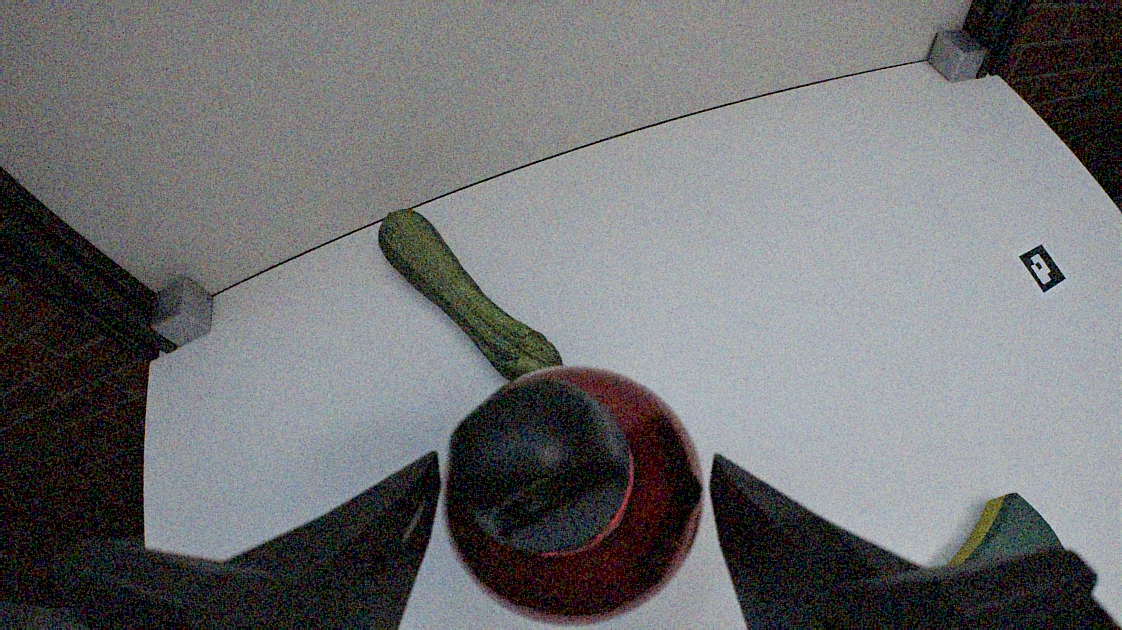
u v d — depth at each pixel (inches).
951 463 9.42
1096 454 8.52
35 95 7.24
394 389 12.38
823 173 13.51
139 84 8.53
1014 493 7.92
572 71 12.74
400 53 10.76
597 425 3.27
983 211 12.15
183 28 8.06
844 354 11.05
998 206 12.14
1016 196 12.20
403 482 4.02
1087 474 8.39
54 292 10.15
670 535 4.35
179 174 10.93
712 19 12.33
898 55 14.96
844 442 10.15
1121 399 8.88
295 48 9.64
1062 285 10.66
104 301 11.30
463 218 14.56
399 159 13.42
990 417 9.66
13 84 6.70
